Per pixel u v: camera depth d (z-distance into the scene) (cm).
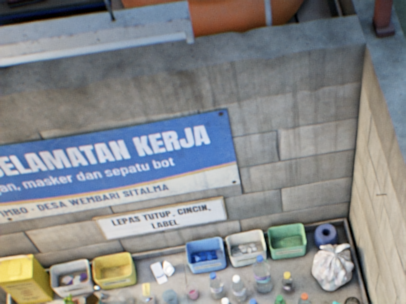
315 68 238.3
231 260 326.7
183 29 135.7
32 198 274.0
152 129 249.3
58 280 327.3
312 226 337.9
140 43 138.6
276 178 296.2
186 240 330.3
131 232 311.3
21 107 227.9
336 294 325.6
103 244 318.3
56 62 228.6
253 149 274.1
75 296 326.3
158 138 254.5
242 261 327.2
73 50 137.1
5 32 132.1
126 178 273.3
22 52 133.1
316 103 255.8
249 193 303.7
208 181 287.2
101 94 229.6
